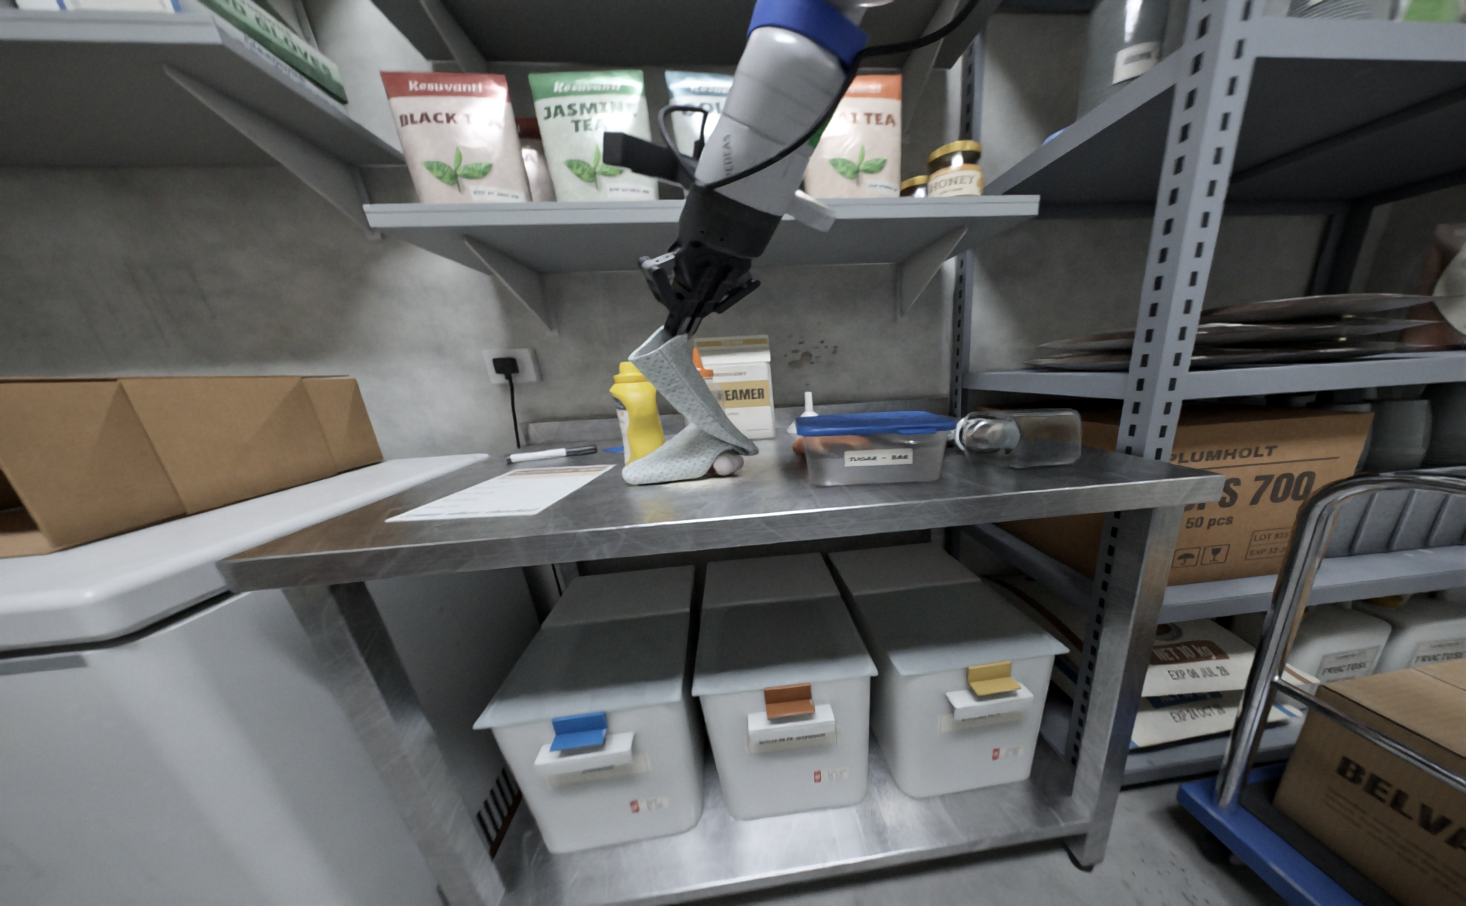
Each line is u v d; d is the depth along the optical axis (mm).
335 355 784
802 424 449
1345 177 772
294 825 392
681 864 557
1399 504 673
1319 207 896
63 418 373
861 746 584
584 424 847
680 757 552
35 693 304
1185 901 585
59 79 478
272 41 538
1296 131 593
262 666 382
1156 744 739
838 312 864
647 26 621
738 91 259
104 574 315
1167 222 452
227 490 492
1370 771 484
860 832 584
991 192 724
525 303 702
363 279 753
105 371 750
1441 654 780
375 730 409
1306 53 401
